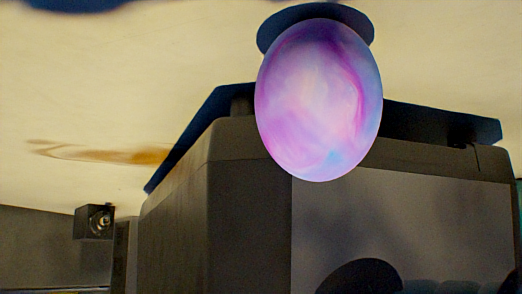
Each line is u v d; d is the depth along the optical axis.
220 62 0.153
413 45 0.139
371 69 0.113
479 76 0.160
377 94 0.113
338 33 0.112
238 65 0.155
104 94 0.184
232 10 0.122
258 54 0.147
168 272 0.227
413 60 0.149
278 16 0.125
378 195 0.163
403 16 0.123
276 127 0.113
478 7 0.119
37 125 0.226
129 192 0.422
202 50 0.145
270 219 0.148
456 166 0.179
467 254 0.174
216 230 0.153
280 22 0.128
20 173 0.345
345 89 0.107
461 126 0.214
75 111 0.204
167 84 0.172
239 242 0.150
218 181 0.156
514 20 0.124
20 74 0.166
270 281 0.145
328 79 0.107
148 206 0.322
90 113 0.207
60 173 0.342
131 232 0.605
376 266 0.052
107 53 0.148
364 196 0.160
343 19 0.126
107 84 0.174
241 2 0.119
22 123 0.223
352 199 0.158
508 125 0.212
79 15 0.126
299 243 0.149
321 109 0.107
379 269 0.052
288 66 0.110
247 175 0.153
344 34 0.113
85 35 0.137
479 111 0.194
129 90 0.179
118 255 0.622
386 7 0.119
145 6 0.121
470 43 0.137
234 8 0.121
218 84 0.171
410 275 0.163
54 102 0.194
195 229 0.172
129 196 0.446
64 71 0.163
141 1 0.119
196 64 0.155
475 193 0.180
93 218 0.497
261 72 0.118
